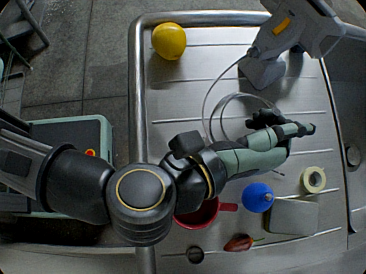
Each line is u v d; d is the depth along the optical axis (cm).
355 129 88.2
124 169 25.6
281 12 39.1
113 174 25.2
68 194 23.8
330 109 56.0
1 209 85.2
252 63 52.0
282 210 47.5
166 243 48.9
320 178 50.8
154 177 25.1
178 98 55.7
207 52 58.4
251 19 59.5
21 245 110.4
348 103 90.6
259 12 59.3
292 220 47.1
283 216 47.3
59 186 24.0
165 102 55.4
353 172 84.3
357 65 78.4
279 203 47.9
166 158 21.6
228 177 30.6
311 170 50.7
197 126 54.4
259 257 48.4
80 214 24.8
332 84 92.2
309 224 46.9
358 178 83.8
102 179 24.5
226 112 55.2
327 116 55.6
